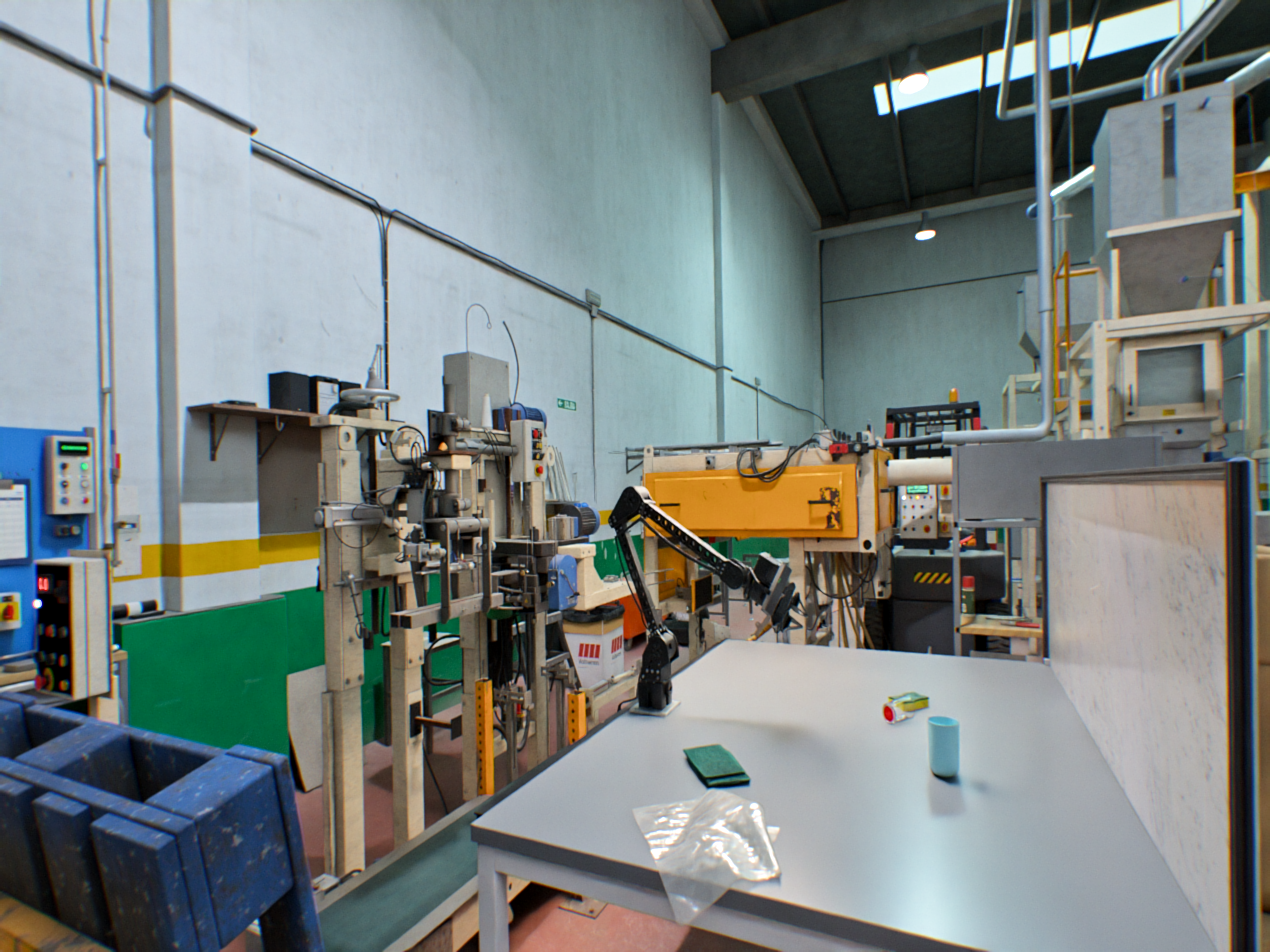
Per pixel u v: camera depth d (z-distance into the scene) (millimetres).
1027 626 3158
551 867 1313
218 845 764
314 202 4542
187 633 3568
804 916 1085
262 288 4191
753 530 4862
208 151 3744
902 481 5312
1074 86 13617
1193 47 4898
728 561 1951
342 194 4751
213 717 3686
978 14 10268
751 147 14547
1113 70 13557
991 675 2350
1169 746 1147
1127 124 4822
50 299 3206
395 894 2341
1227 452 17048
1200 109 4634
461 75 5928
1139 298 4940
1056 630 2296
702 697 2195
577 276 7713
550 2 7272
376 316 5015
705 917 1171
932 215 19351
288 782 842
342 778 2724
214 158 3774
